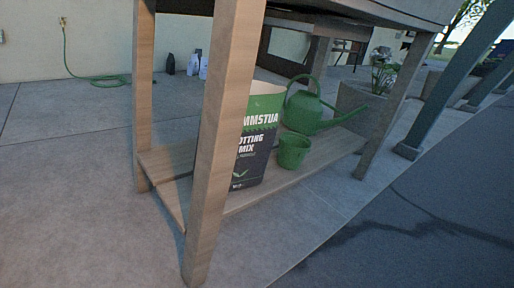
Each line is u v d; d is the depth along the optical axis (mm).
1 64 1936
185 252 621
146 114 867
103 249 737
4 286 597
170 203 694
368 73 4628
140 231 828
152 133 1497
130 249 753
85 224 818
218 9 364
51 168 1071
